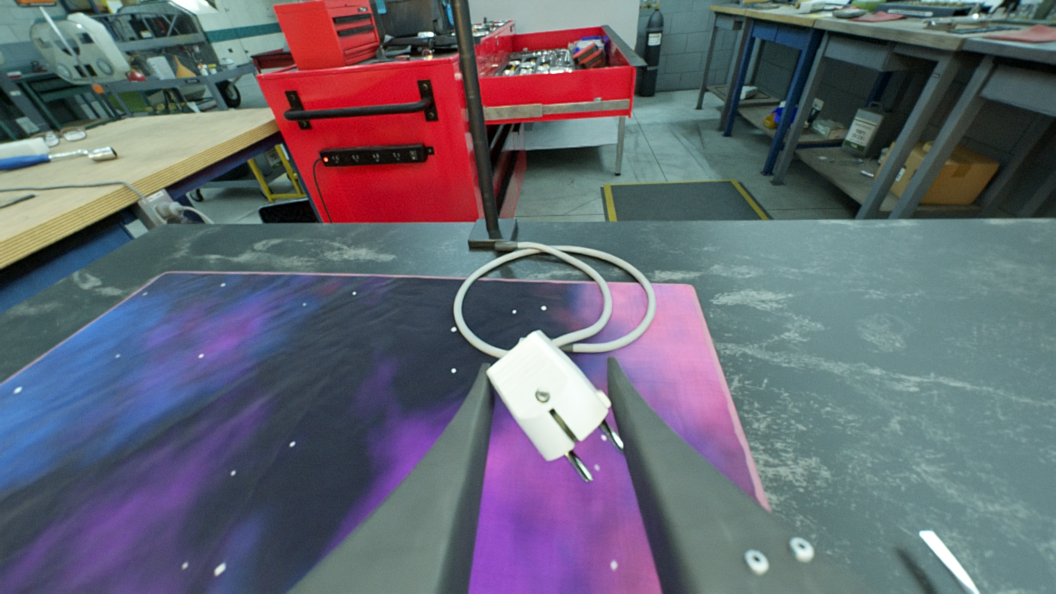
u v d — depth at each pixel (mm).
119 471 288
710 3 4108
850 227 461
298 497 260
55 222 690
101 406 341
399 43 1161
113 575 233
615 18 2183
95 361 389
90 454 302
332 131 1145
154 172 854
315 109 1109
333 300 435
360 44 1171
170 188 935
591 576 211
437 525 92
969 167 1579
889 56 1584
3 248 627
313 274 483
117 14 3726
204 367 368
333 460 280
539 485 252
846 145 2218
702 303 378
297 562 229
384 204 1287
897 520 220
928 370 296
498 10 2209
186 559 236
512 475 259
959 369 294
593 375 319
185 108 2775
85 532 255
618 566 214
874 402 279
